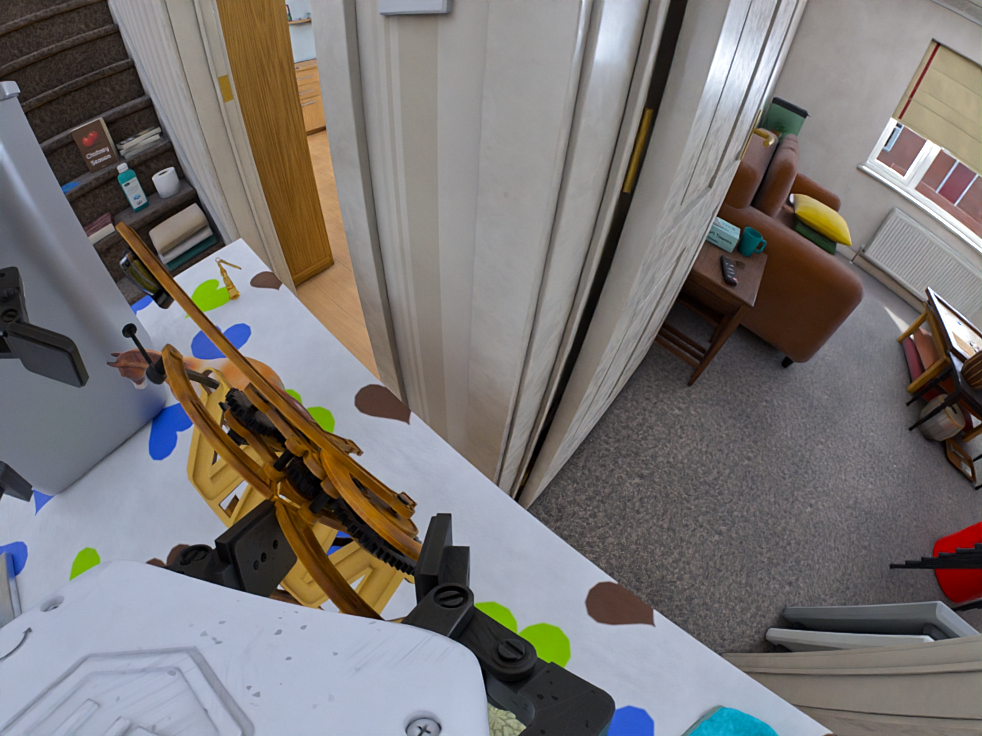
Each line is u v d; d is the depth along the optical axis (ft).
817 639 2.065
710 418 4.506
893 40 4.250
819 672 1.489
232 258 1.898
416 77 0.865
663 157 0.970
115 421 1.037
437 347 1.772
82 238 0.886
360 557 0.603
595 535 3.553
